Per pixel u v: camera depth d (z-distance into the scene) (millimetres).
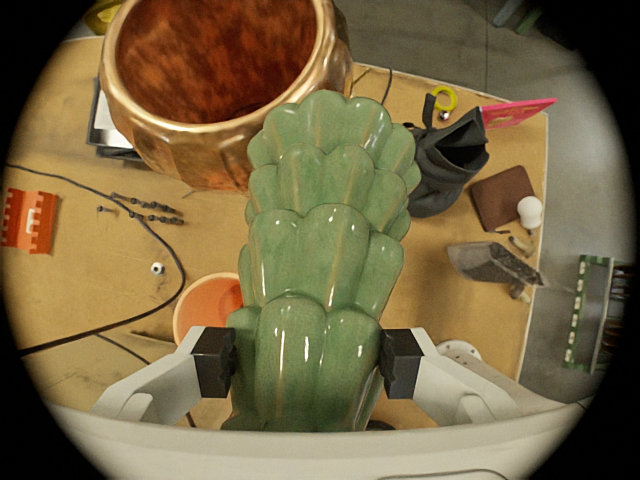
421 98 554
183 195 527
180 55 353
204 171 242
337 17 232
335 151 135
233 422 84
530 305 541
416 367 83
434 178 403
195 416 291
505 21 1399
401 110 551
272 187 142
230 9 331
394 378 85
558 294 1324
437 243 540
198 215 526
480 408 61
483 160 376
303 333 91
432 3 1384
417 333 93
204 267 521
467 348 520
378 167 155
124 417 56
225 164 233
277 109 160
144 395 62
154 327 512
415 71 1355
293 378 86
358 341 94
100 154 469
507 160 555
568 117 1381
